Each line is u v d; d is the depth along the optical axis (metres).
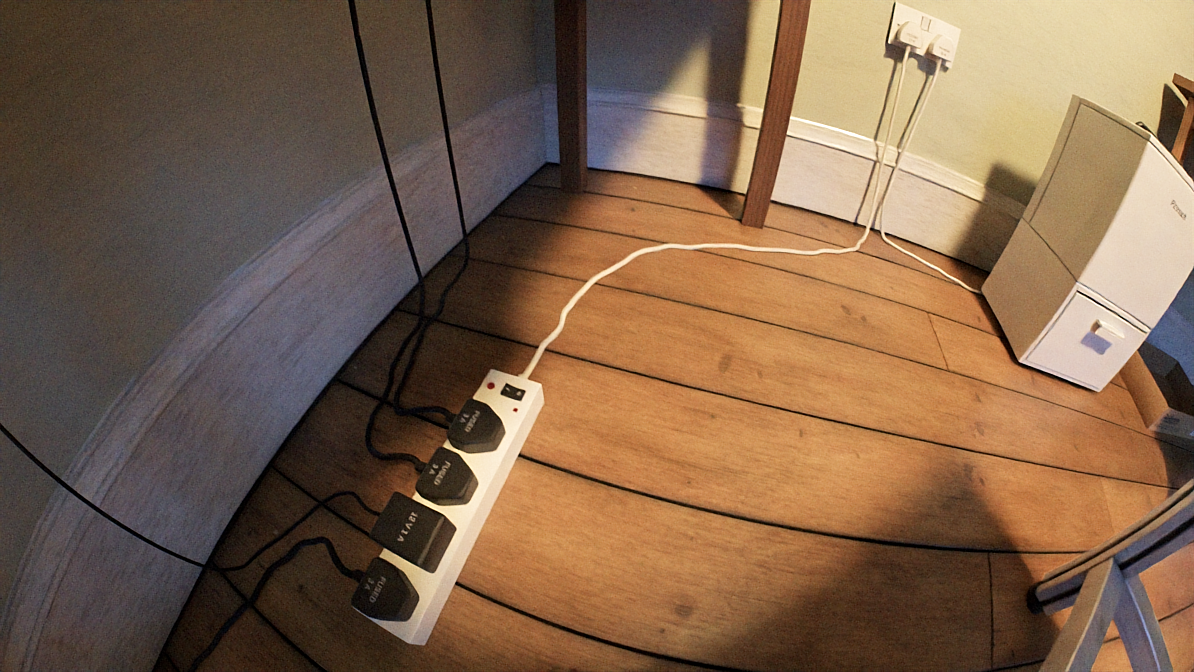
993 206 0.566
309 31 0.279
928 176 0.608
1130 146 0.165
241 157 0.268
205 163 0.231
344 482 0.356
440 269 0.617
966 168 0.569
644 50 0.681
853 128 0.637
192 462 0.251
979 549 0.273
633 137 0.808
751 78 0.652
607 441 0.405
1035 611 0.190
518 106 0.726
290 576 0.274
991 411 0.401
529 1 0.645
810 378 0.460
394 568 0.253
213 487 0.276
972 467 0.346
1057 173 0.345
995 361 0.470
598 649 0.261
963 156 0.557
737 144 0.741
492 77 0.636
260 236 0.320
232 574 0.258
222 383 0.287
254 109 0.261
